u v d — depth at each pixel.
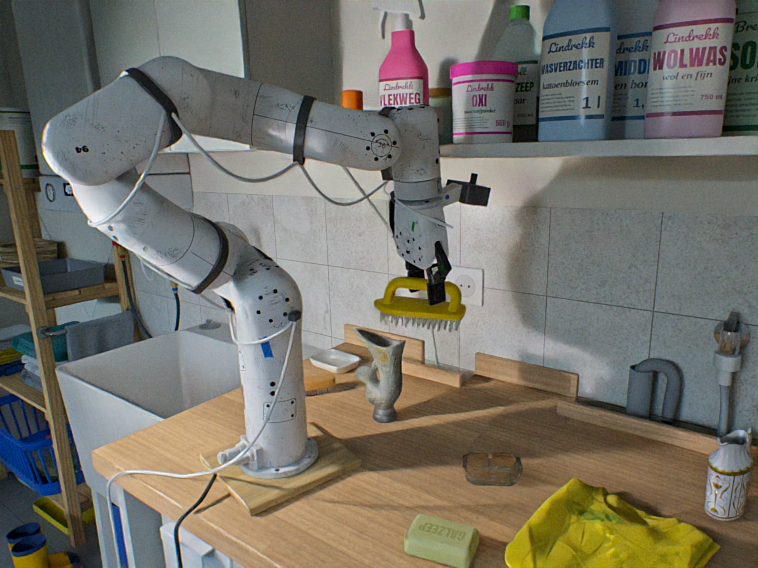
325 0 1.253
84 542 2.035
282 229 1.512
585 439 0.936
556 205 1.049
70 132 0.583
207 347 1.638
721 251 0.898
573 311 1.067
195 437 0.965
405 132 0.782
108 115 0.591
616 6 0.839
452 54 1.113
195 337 1.668
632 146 0.720
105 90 0.591
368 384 1.009
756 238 0.866
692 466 0.851
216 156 1.624
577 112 0.788
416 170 0.802
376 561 0.664
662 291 0.964
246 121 0.699
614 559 0.628
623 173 0.967
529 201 1.080
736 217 0.876
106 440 1.311
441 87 1.045
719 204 0.890
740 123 0.777
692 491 0.789
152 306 2.010
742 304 0.896
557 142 0.777
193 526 0.765
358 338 1.409
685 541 0.653
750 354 0.903
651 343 0.993
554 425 0.985
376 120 0.713
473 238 1.165
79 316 2.404
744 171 0.861
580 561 0.631
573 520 0.693
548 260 1.077
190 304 1.858
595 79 0.768
